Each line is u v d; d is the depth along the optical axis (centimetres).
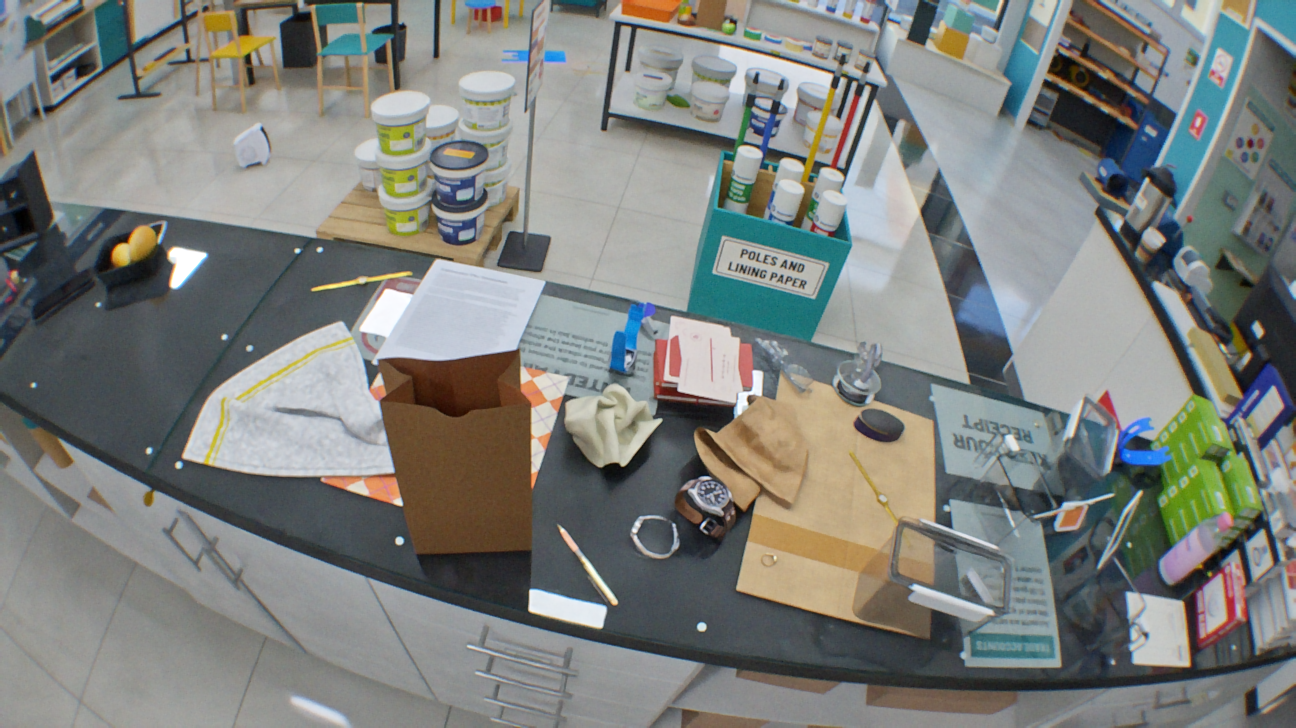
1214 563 91.6
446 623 92.9
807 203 261.5
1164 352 159.0
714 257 242.8
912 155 432.8
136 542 153.7
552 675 102.8
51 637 129.7
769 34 333.0
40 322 92.6
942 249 345.1
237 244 115.1
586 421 88.2
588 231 301.2
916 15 515.7
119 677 131.8
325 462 84.1
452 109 262.4
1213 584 78.2
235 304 103.8
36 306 92.3
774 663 75.3
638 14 315.7
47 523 155.6
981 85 550.5
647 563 83.5
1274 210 248.8
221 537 93.0
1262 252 274.0
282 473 81.9
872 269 316.3
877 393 110.3
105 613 143.7
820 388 107.1
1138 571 89.5
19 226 104.8
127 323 96.7
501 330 106.5
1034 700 110.8
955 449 103.9
